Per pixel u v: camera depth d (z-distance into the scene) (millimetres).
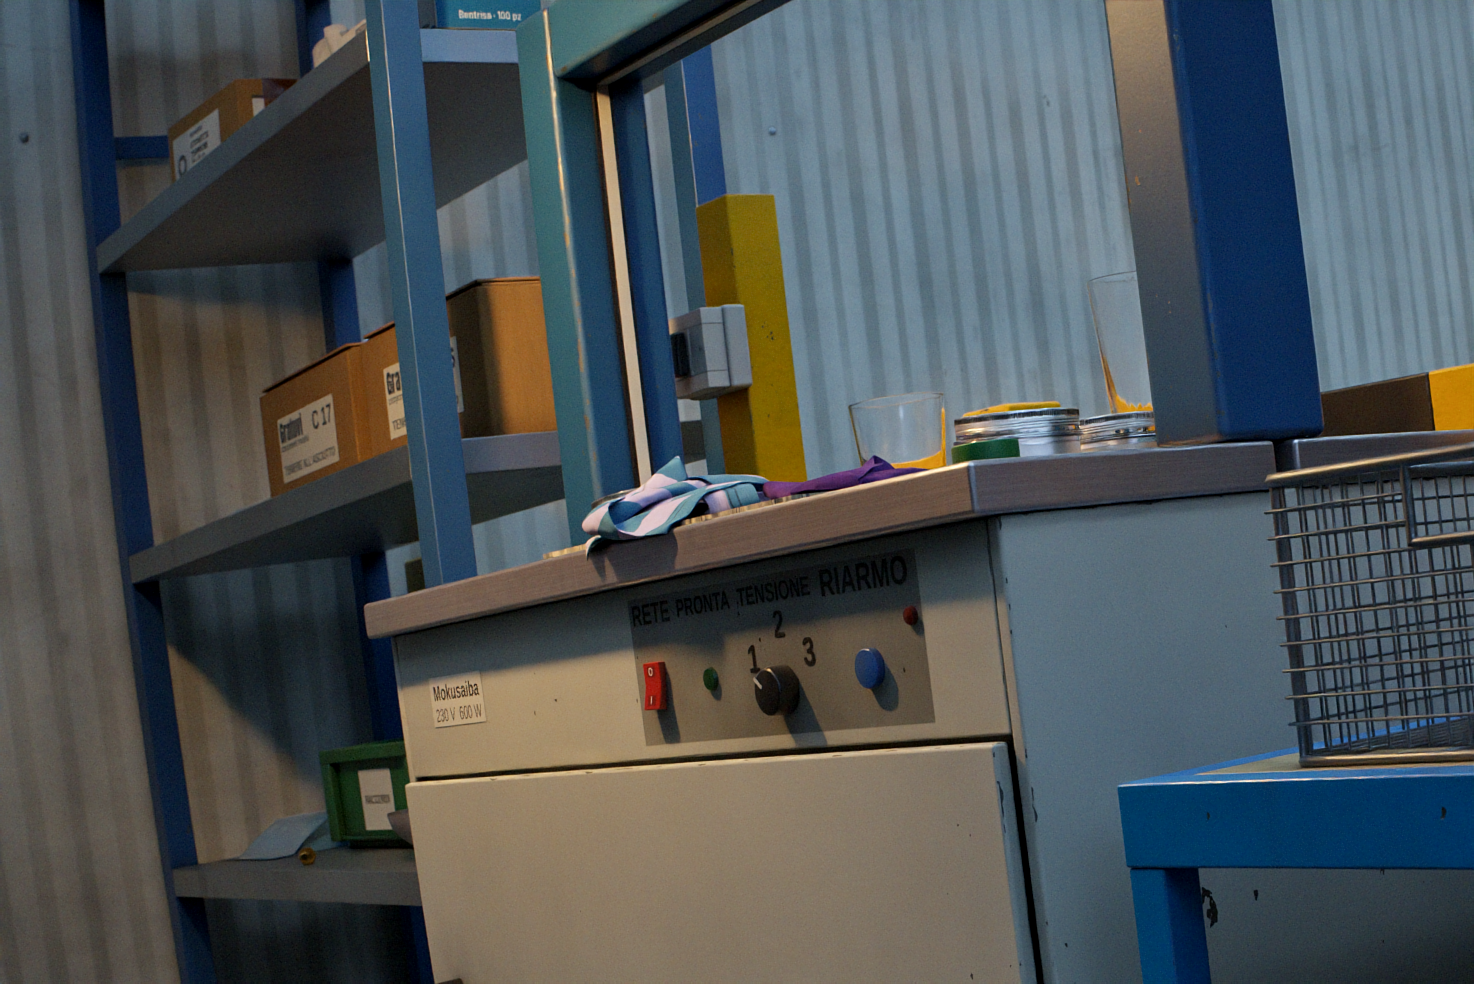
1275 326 1385
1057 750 1266
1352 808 1092
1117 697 1297
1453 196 4662
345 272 2899
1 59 2605
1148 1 1332
